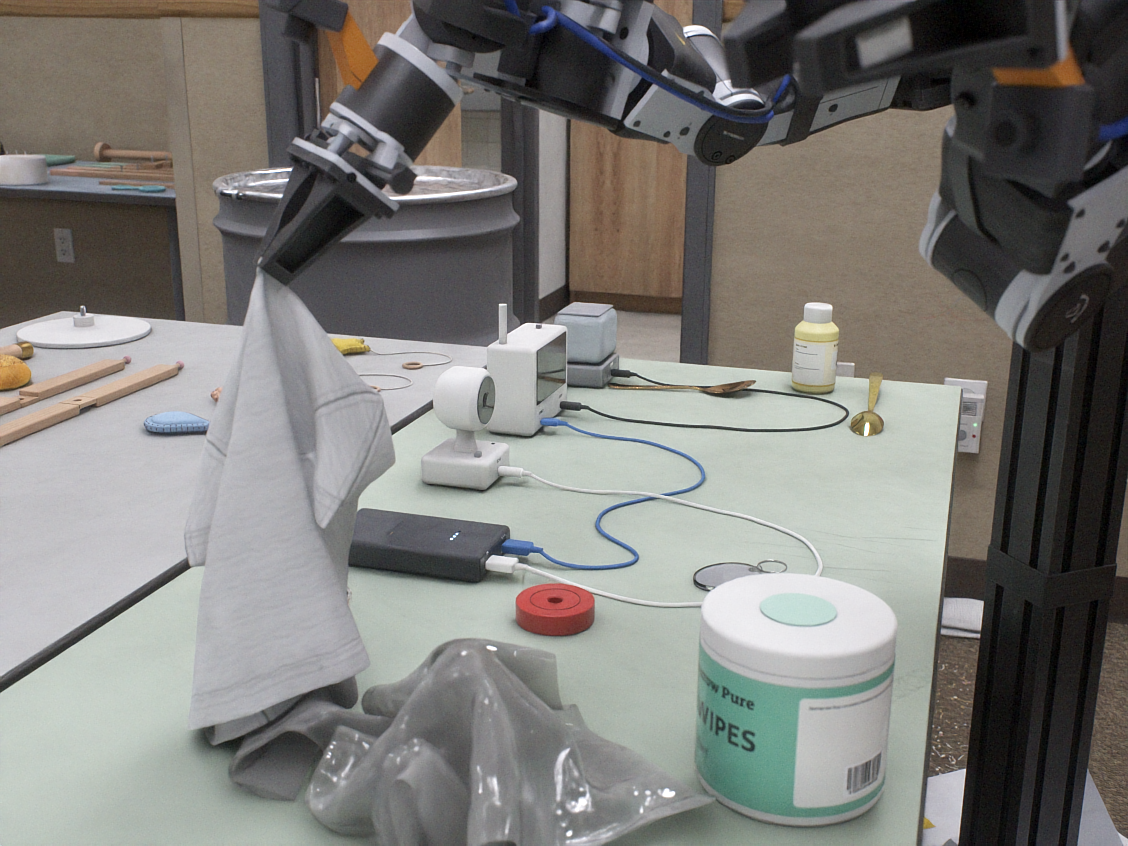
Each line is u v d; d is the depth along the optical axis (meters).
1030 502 0.914
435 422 1.479
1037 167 0.499
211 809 0.744
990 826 0.993
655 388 1.620
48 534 1.143
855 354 2.722
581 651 0.935
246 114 2.991
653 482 1.289
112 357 1.755
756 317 2.763
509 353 1.401
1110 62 0.535
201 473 0.778
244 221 2.545
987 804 0.993
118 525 1.165
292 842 0.714
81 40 4.199
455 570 1.048
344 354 1.771
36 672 0.900
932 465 1.348
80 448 1.376
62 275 4.472
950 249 0.676
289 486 0.755
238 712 0.768
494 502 1.229
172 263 3.548
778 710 0.711
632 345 5.065
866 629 0.728
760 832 0.727
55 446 1.382
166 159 4.018
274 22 2.895
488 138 6.202
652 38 0.830
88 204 4.362
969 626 2.625
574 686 0.885
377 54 0.732
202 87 3.006
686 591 1.038
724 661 0.725
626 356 4.892
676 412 1.528
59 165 4.142
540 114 5.198
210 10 2.938
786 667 0.702
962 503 2.741
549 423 1.436
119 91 4.209
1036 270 0.620
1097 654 0.946
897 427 1.478
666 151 5.408
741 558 1.104
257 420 0.747
